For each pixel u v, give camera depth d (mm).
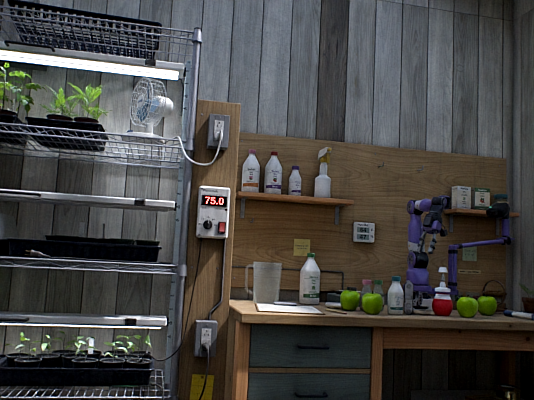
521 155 2664
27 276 2203
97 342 2235
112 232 2288
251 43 2495
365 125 2575
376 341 1868
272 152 2380
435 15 2710
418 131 2630
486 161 2672
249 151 2362
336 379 1832
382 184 2545
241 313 1754
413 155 2593
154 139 1931
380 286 2495
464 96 2701
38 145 2127
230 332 2029
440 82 2680
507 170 2712
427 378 2520
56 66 2305
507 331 1981
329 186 2403
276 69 2509
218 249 1925
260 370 1781
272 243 2409
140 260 1980
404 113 2623
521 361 2558
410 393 2496
